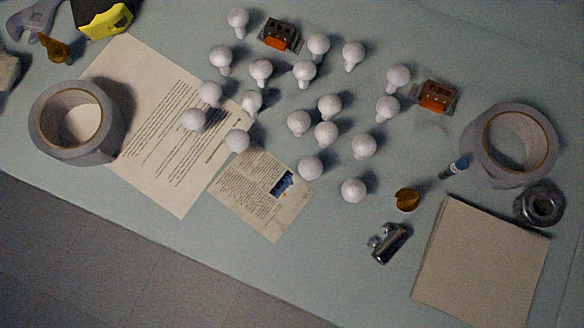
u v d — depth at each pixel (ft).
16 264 4.570
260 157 1.806
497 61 1.924
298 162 1.804
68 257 4.589
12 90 1.883
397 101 1.707
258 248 1.714
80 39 1.946
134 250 4.609
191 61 1.920
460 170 1.595
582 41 1.787
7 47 1.935
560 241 1.724
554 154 1.662
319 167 1.631
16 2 1.994
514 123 1.790
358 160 1.807
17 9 1.984
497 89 1.890
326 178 1.787
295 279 1.685
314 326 4.421
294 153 1.814
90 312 4.450
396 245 1.645
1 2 1.993
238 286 4.519
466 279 1.623
